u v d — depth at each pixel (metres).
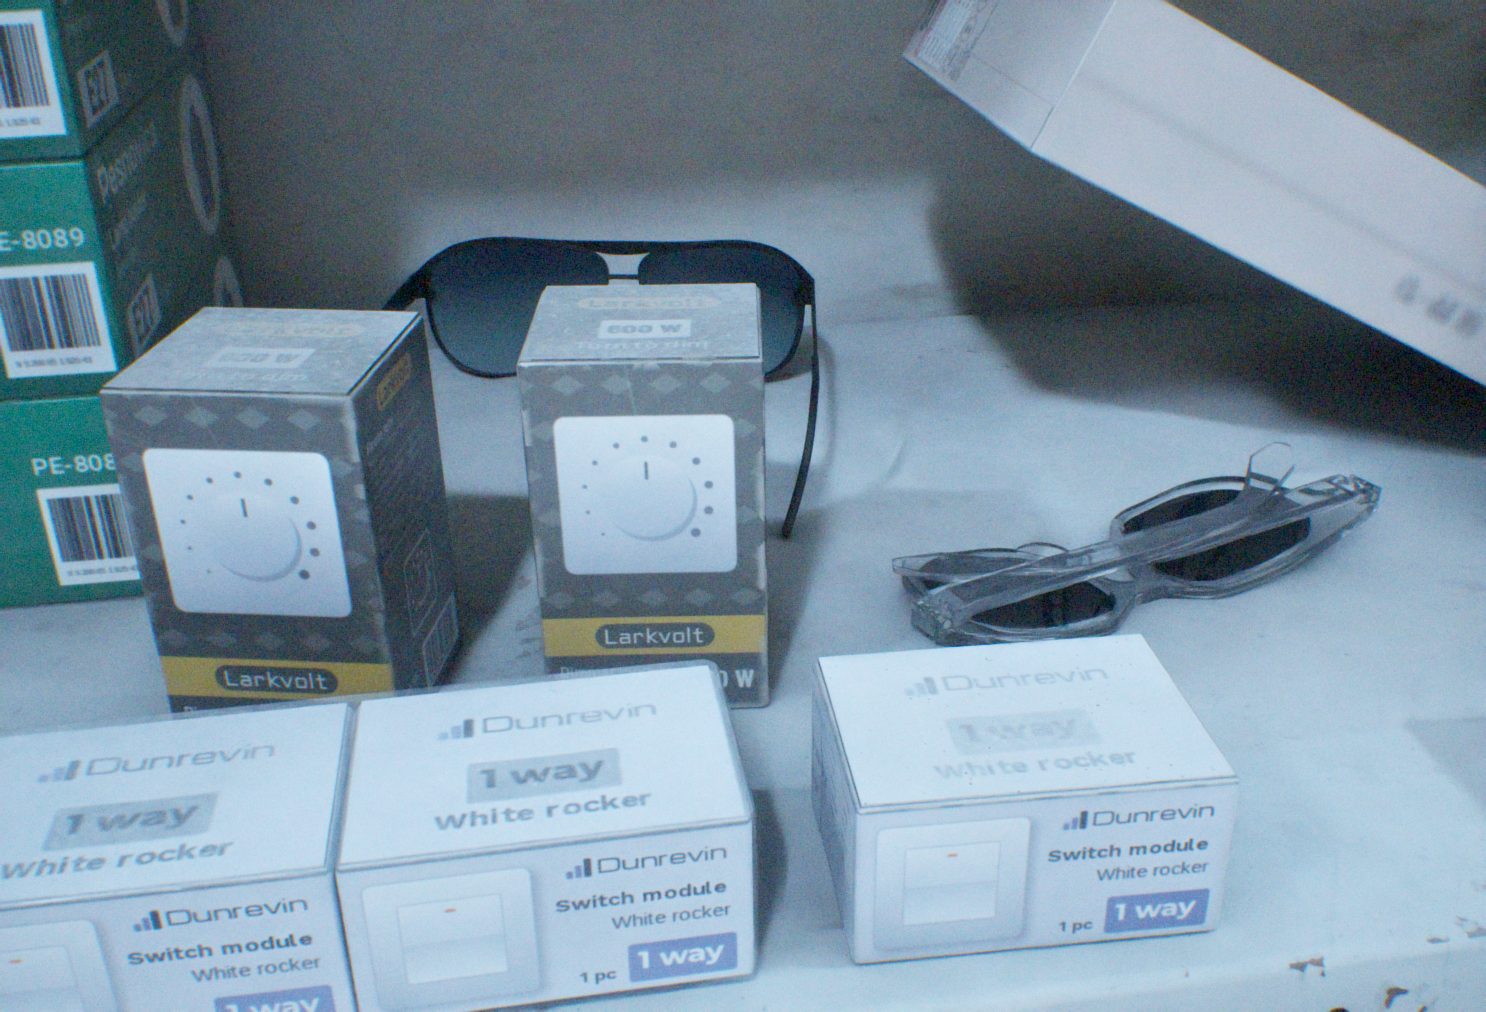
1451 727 0.342
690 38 0.555
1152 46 0.364
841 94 0.573
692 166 0.576
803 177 0.585
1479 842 0.306
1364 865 0.301
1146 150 0.375
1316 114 0.378
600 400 0.316
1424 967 0.283
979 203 0.601
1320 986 0.281
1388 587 0.400
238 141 0.547
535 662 0.372
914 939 0.276
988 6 0.434
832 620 0.388
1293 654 0.371
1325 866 0.301
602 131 0.565
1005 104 0.395
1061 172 0.600
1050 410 0.511
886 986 0.273
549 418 0.318
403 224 0.569
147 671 0.371
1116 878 0.275
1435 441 0.484
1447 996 0.288
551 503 0.327
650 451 0.322
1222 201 0.385
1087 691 0.293
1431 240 0.399
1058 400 0.519
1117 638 0.310
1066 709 0.288
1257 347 0.562
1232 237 0.389
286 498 0.308
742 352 0.315
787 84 0.568
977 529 0.433
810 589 0.403
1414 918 0.287
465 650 0.377
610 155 0.569
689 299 0.347
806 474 0.429
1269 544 0.410
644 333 0.327
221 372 0.308
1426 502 0.445
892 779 0.268
